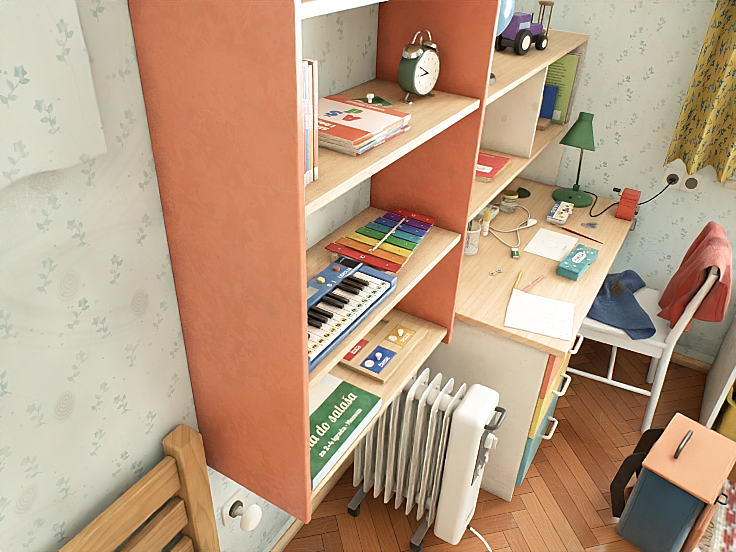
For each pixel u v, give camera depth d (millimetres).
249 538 1727
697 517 1809
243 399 1177
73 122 845
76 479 1065
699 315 2061
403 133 1182
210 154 908
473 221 2144
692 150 2236
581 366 2753
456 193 1549
